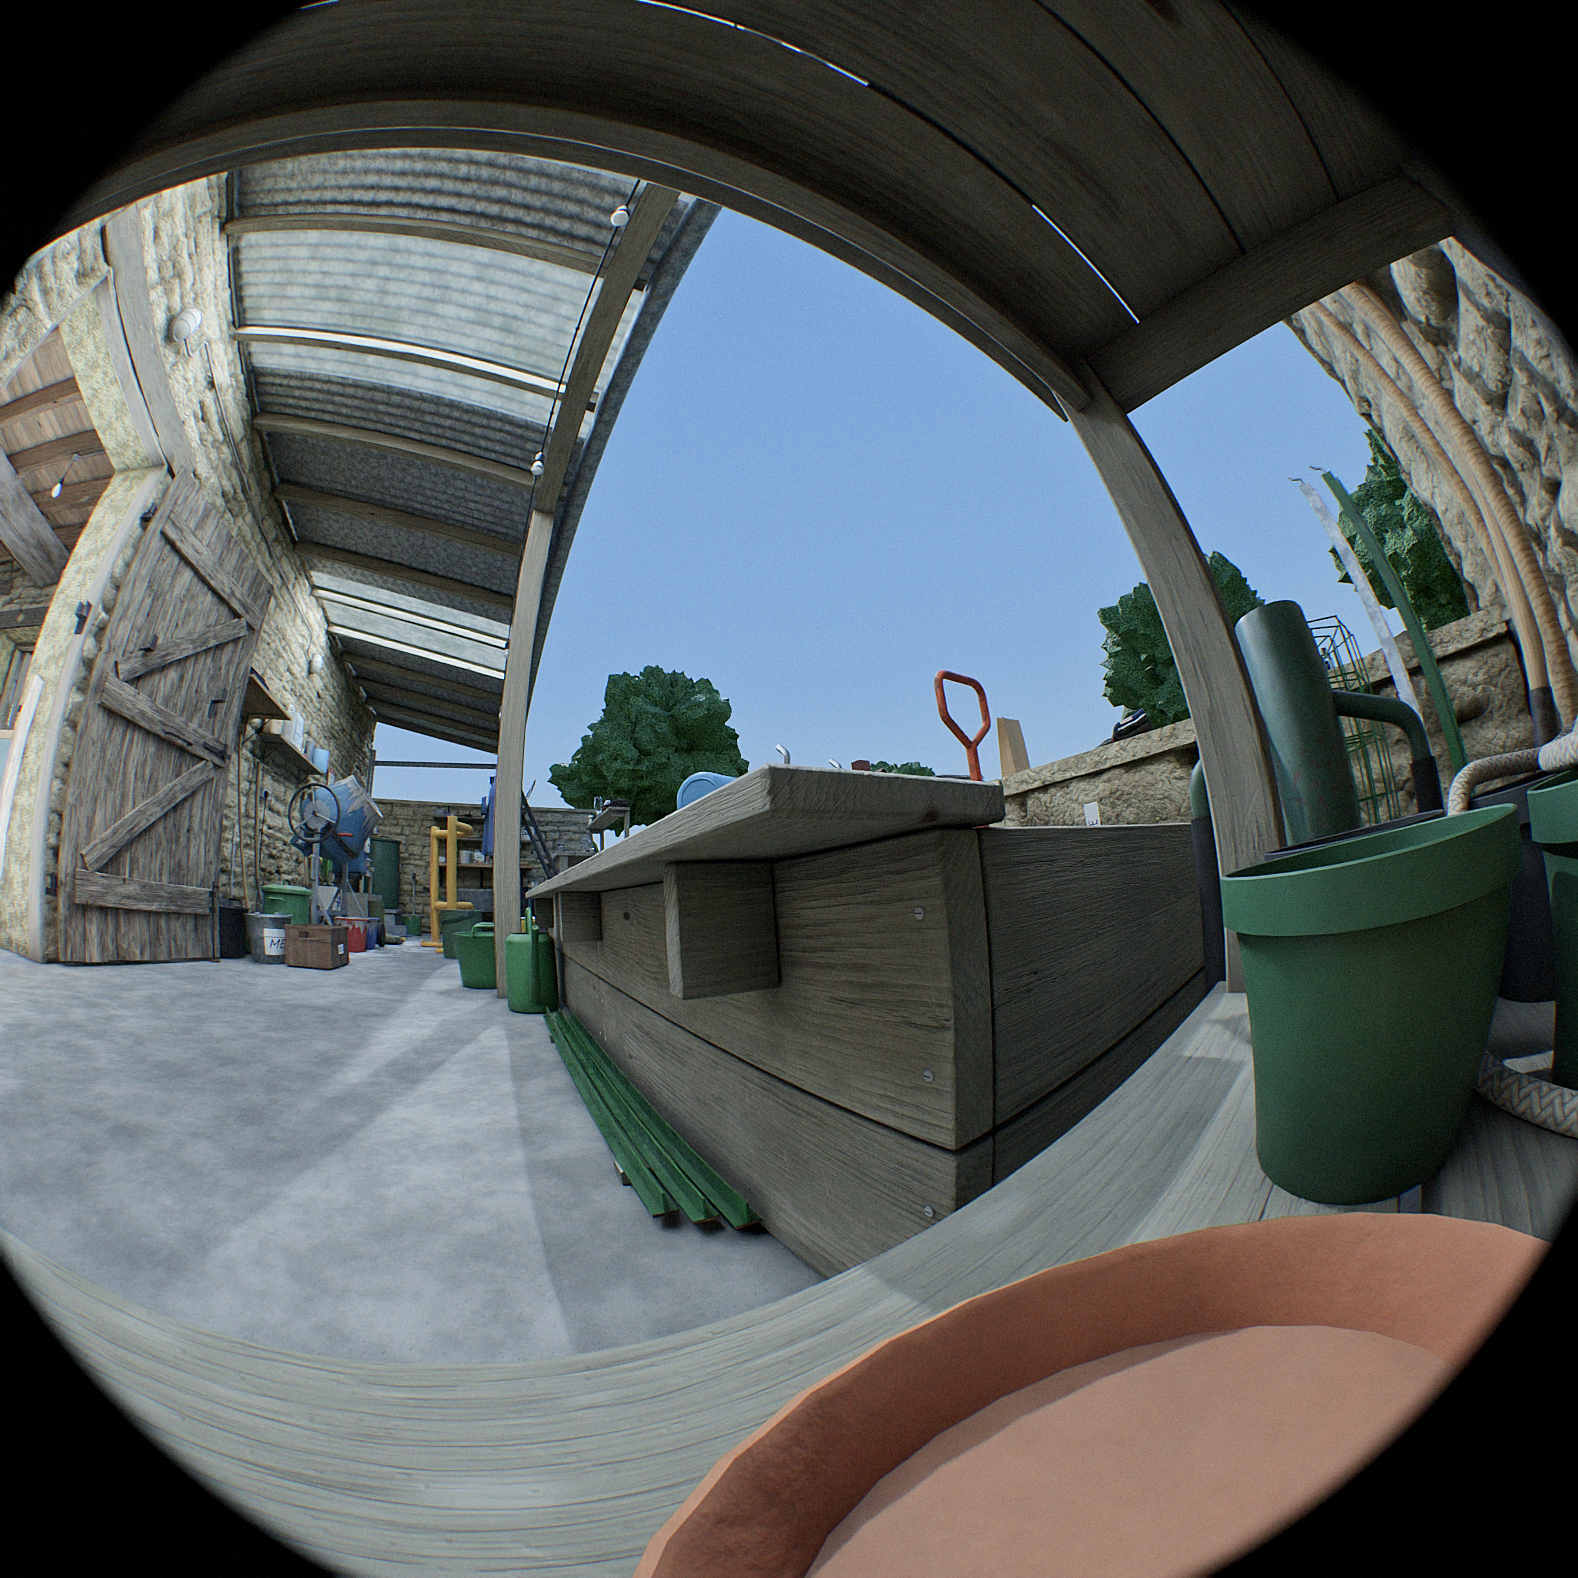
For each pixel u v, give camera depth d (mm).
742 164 142
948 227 208
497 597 3343
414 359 1439
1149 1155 103
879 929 319
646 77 93
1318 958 63
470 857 6142
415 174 652
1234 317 173
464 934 2131
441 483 2310
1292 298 126
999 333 252
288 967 1768
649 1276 328
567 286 1326
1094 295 237
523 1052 1068
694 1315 275
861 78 100
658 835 350
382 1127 539
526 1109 723
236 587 1620
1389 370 211
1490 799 60
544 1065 983
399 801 5768
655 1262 352
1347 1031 53
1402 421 265
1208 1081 132
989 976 286
